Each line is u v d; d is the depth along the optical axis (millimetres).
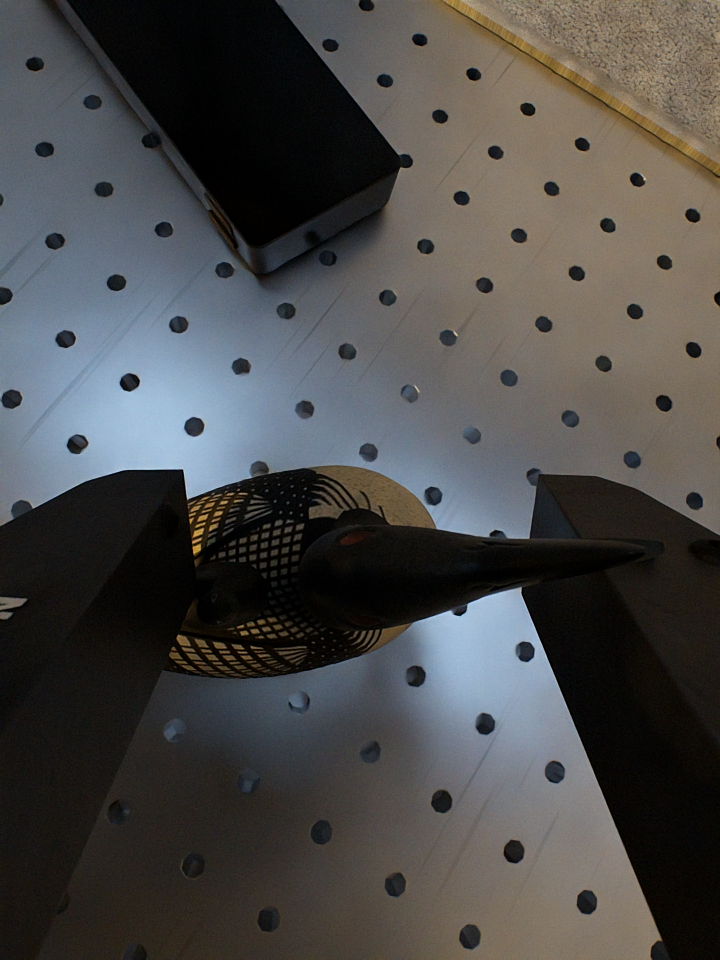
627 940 172
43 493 181
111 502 93
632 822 67
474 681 183
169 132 190
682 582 75
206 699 174
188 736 171
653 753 63
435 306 209
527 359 209
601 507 93
